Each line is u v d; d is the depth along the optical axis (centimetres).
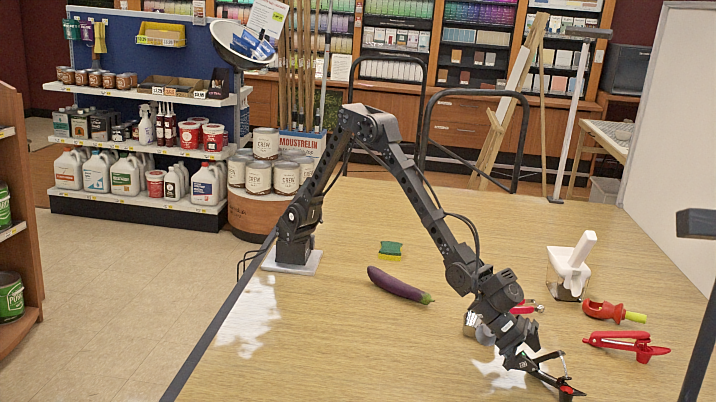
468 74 585.2
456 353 136.2
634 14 563.6
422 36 579.8
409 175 135.0
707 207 177.8
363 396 119.2
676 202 198.4
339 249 185.9
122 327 288.9
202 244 386.3
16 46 641.9
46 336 277.2
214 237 398.2
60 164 405.3
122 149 399.1
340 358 130.9
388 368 128.7
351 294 158.9
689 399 66.9
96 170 403.7
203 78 410.7
